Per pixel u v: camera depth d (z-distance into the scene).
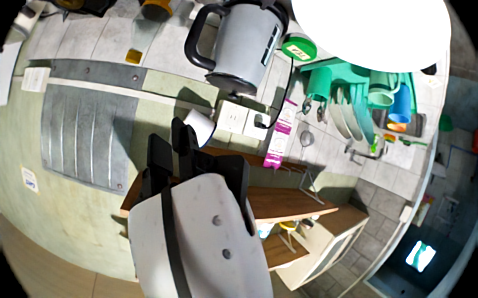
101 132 0.325
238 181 0.092
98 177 0.344
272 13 0.225
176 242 0.064
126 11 0.176
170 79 0.378
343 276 0.786
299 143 0.605
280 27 0.255
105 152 0.342
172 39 0.334
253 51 0.247
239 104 0.477
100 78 0.282
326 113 0.633
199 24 0.207
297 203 0.508
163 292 0.052
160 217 0.080
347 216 0.778
